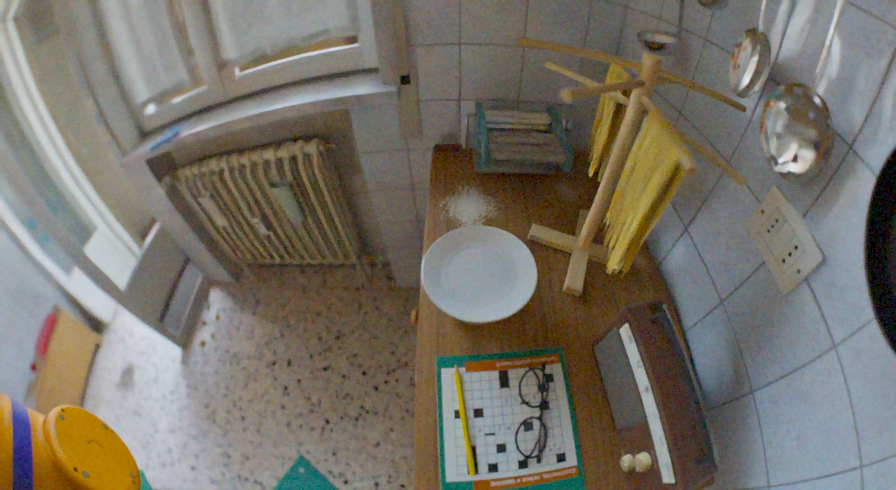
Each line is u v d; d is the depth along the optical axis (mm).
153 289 913
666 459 208
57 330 514
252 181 865
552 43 269
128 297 733
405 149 812
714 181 348
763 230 250
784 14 128
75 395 531
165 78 553
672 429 218
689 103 375
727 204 324
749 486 180
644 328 295
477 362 395
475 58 611
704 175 370
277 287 1367
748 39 182
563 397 360
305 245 1288
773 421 188
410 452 929
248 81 676
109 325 1031
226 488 690
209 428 849
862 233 100
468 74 644
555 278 487
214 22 470
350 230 1164
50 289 570
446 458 310
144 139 684
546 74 639
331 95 634
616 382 328
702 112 348
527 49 591
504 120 595
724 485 227
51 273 516
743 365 271
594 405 352
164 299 987
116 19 277
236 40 522
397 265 1248
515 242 442
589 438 322
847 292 119
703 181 374
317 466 851
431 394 368
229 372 1046
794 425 151
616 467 291
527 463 305
